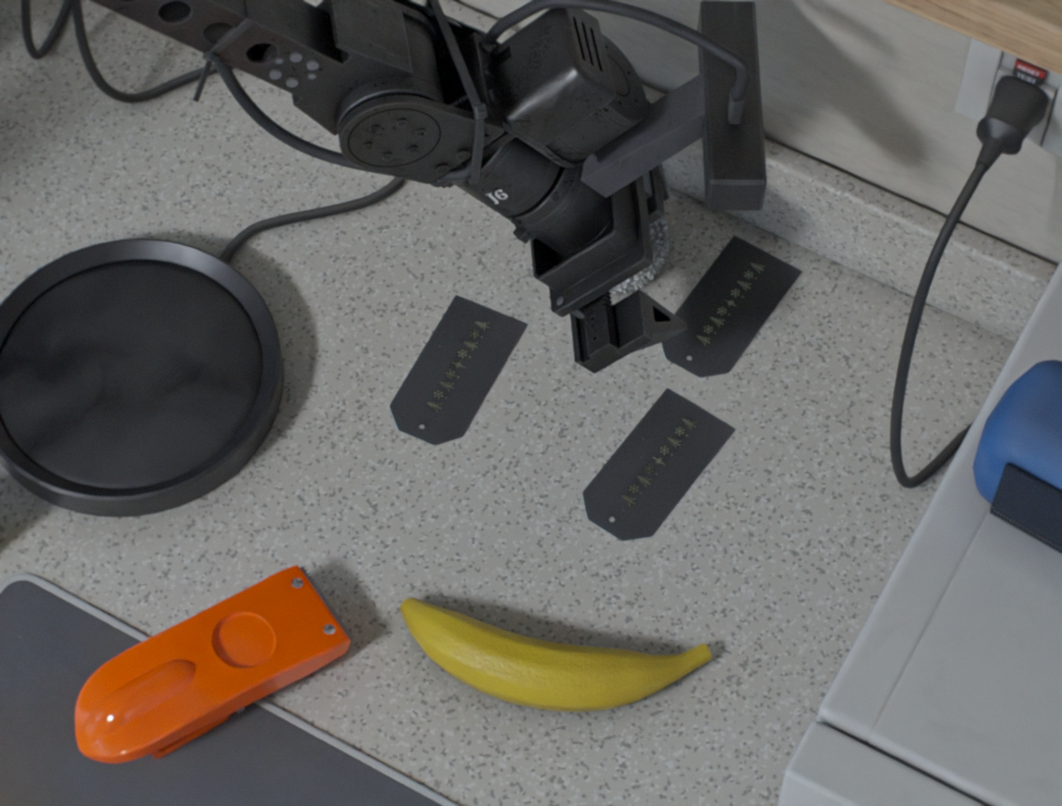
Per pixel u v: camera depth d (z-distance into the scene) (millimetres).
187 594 1297
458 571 1304
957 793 963
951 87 1259
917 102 1283
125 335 1367
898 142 1320
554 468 1338
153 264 1395
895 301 1396
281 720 1255
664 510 1323
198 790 1235
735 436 1349
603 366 1299
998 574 1013
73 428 1334
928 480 1333
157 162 1452
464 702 1263
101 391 1347
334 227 1426
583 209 1272
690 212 1431
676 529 1317
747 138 1198
